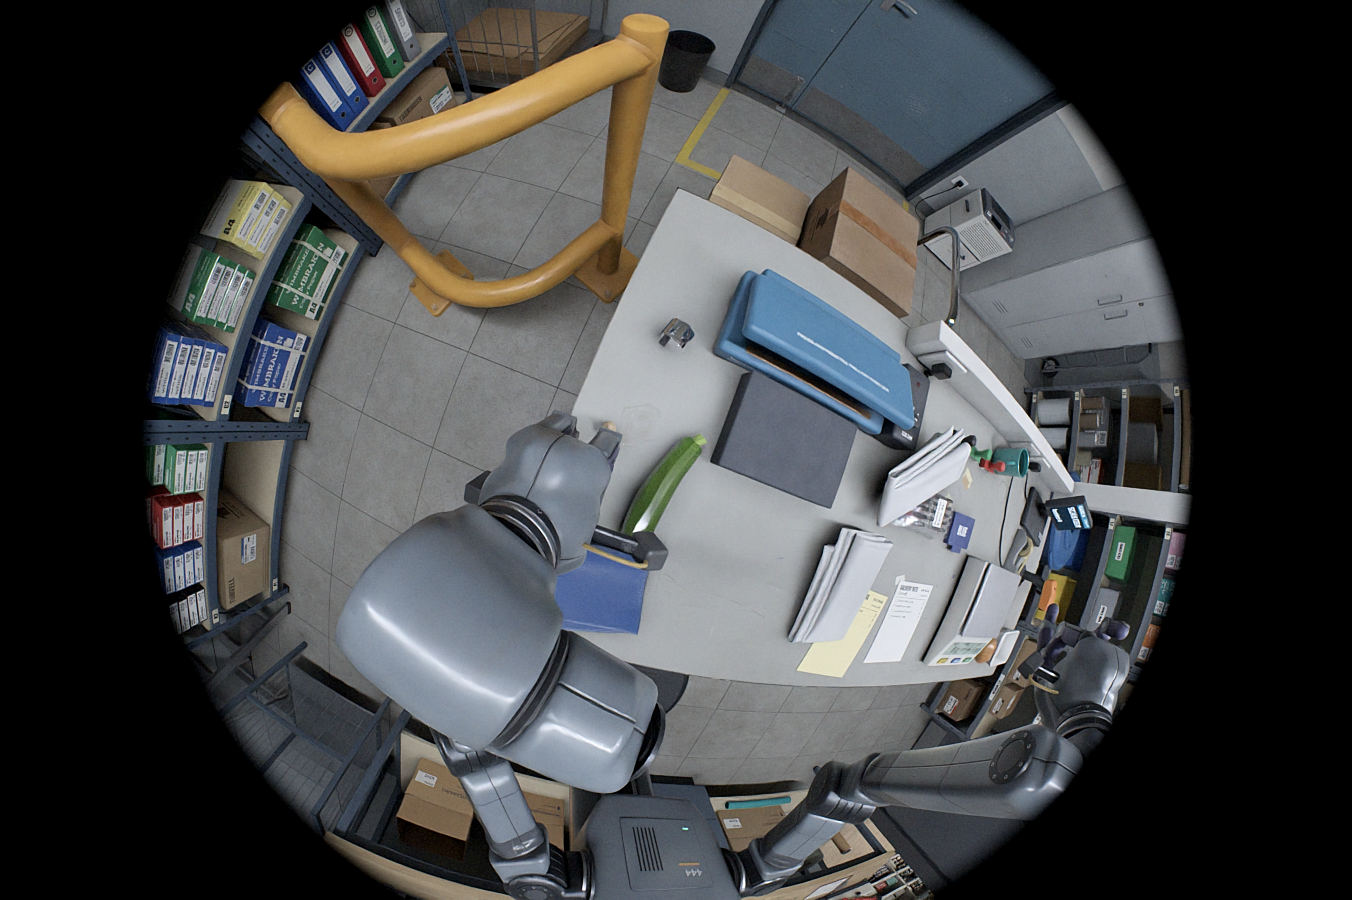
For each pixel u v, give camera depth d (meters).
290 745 0.750
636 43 0.338
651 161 1.384
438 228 1.206
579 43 1.113
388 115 0.763
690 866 0.357
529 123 0.362
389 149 0.286
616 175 0.721
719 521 0.574
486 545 0.140
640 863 0.348
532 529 0.178
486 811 0.283
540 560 0.162
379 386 1.186
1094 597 1.015
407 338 1.207
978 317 1.856
